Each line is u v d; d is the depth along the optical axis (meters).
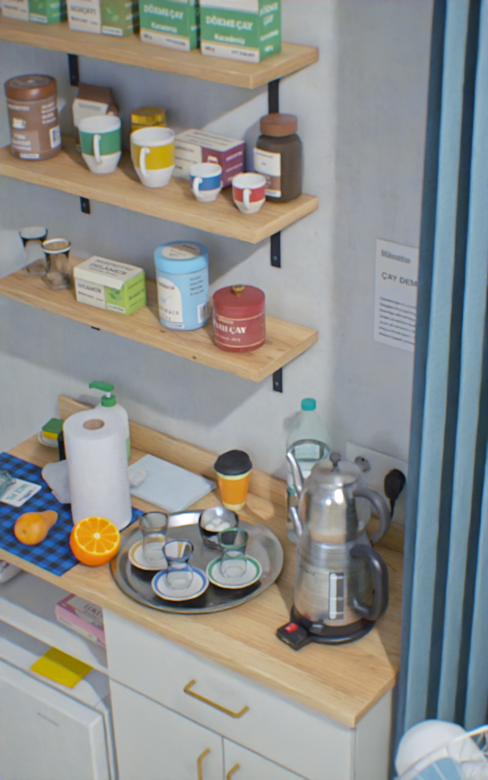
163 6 2.375
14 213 3.076
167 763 2.802
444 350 2.064
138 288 2.749
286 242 2.627
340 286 2.592
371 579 2.519
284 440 2.859
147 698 2.747
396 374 2.600
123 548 2.777
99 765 2.910
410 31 2.266
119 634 2.708
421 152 2.355
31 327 3.212
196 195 2.491
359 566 2.463
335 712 2.386
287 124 2.428
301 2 2.373
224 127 2.598
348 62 2.367
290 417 2.820
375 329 2.580
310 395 2.759
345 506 2.394
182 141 2.581
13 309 3.224
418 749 2.028
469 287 1.954
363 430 2.712
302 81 2.443
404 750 2.051
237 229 2.412
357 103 2.392
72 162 2.714
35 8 2.564
